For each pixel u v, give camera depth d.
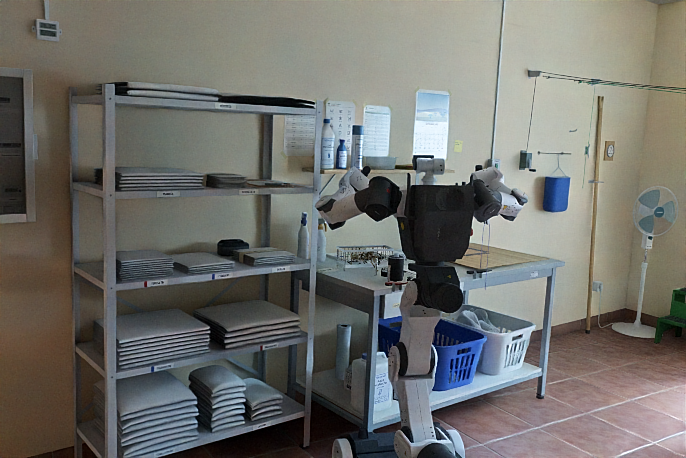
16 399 2.841
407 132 4.037
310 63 3.530
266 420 3.125
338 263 3.423
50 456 2.958
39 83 2.721
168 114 3.082
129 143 2.988
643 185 5.809
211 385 2.972
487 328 4.066
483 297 4.720
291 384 3.643
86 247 2.935
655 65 5.669
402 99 3.973
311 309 3.182
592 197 5.416
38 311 2.847
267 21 3.334
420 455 2.603
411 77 3.993
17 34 2.646
